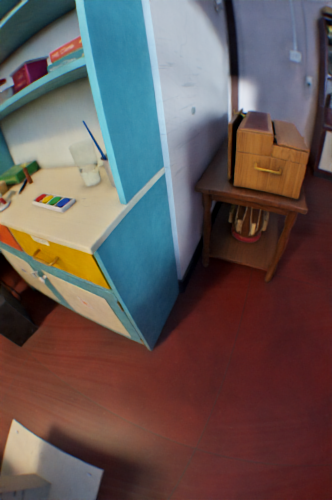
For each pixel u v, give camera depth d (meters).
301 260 1.097
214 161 0.937
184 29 0.389
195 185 0.788
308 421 0.535
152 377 0.781
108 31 0.209
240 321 0.910
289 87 1.489
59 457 0.505
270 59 1.336
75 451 0.545
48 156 0.700
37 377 0.778
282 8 0.741
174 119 0.522
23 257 0.702
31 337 0.929
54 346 0.895
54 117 0.547
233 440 0.560
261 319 0.899
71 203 0.478
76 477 0.446
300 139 0.602
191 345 0.863
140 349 0.871
